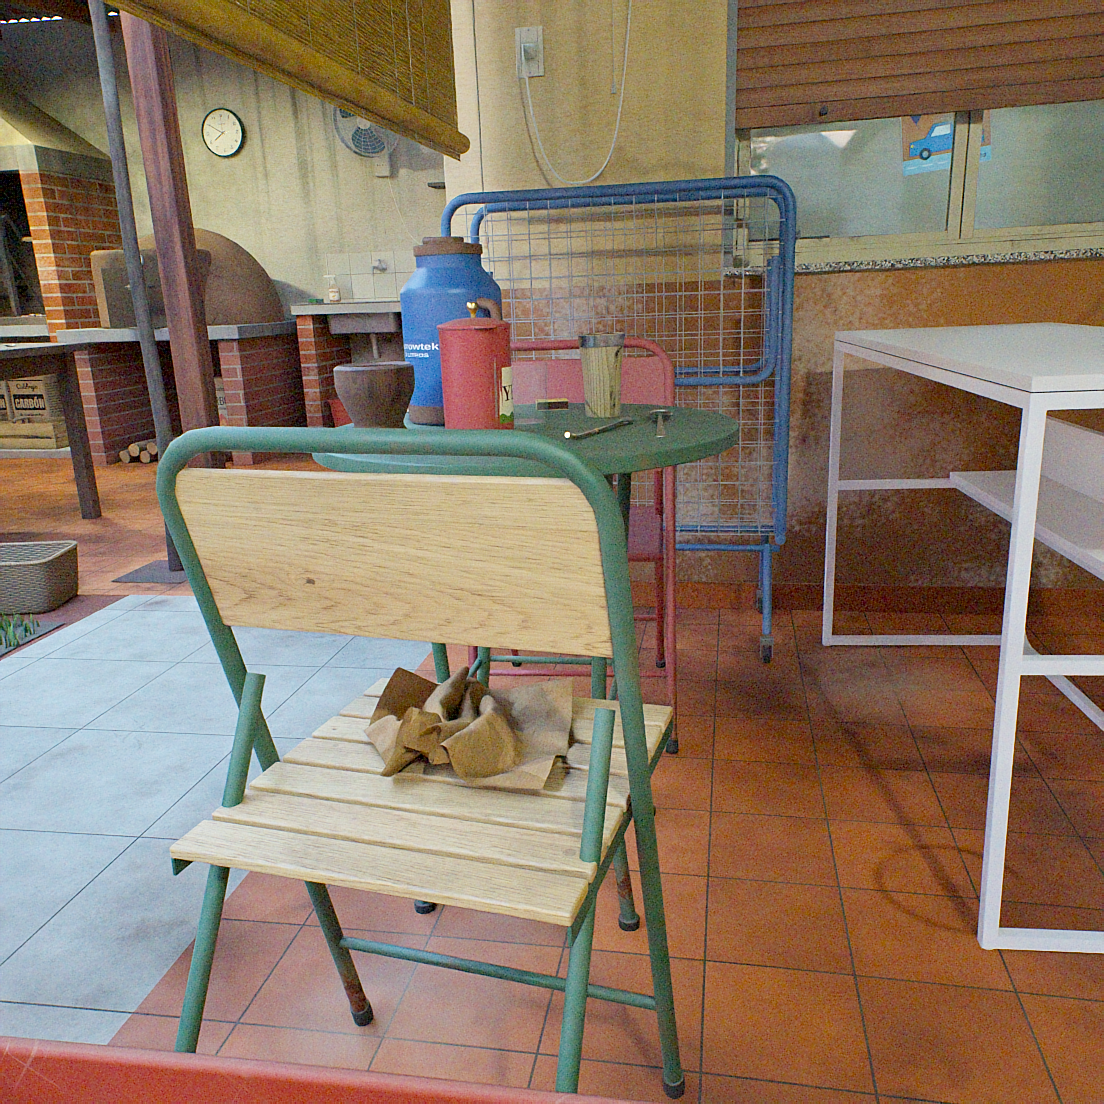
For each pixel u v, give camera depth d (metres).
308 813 0.920
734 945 1.393
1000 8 2.336
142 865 1.652
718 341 2.633
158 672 2.506
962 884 1.515
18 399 6.628
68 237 5.874
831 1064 1.181
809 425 2.649
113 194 6.290
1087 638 2.493
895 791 1.789
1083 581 2.629
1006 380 1.241
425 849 0.858
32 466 5.822
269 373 5.773
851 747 1.961
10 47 6.281
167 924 1.493
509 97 2.567
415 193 6.057
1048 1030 1.226
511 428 1.275
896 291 2.521
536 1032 1.246
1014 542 1.220
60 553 3.057
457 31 2.548
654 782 1.851
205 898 0.923
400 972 1.364
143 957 1.422
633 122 2.528
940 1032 1.226
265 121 6.109
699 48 2.455
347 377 1.304
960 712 2.100
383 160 5.991
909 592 2.708
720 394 2.318
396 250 6.172
